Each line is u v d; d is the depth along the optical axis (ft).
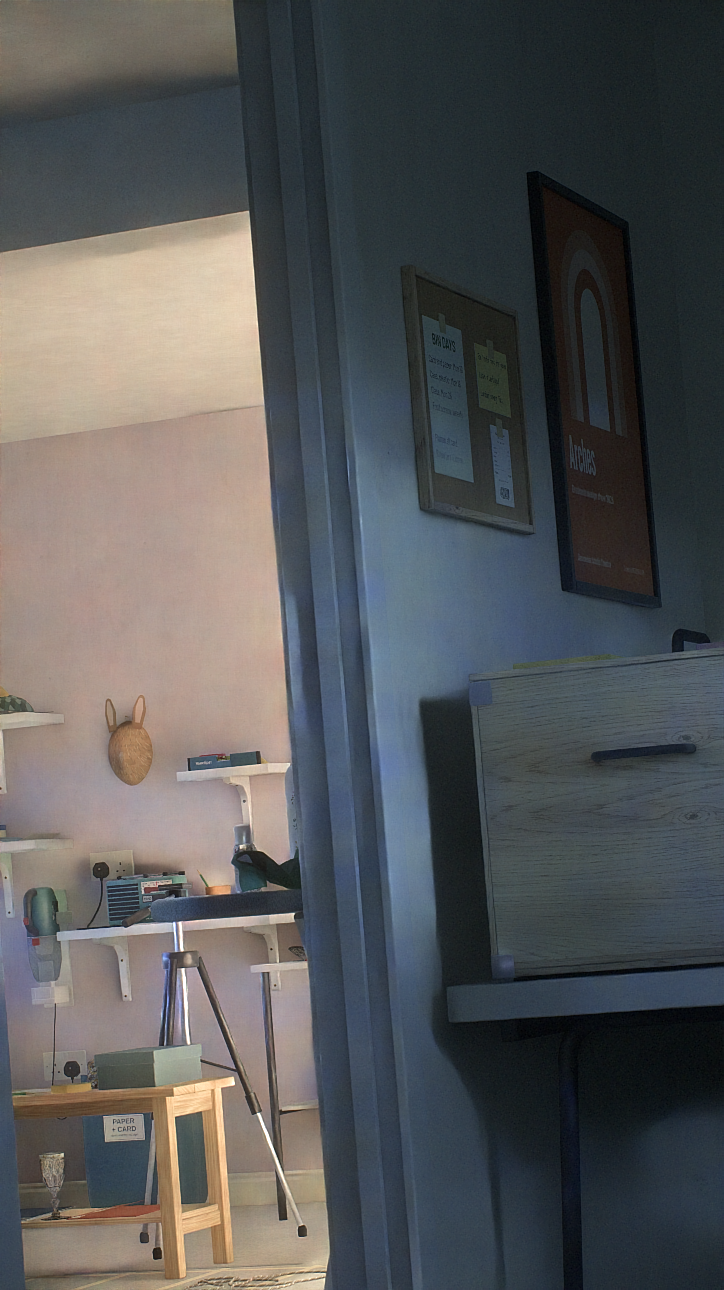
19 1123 32.916
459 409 14.363
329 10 13.376
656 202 17.883
